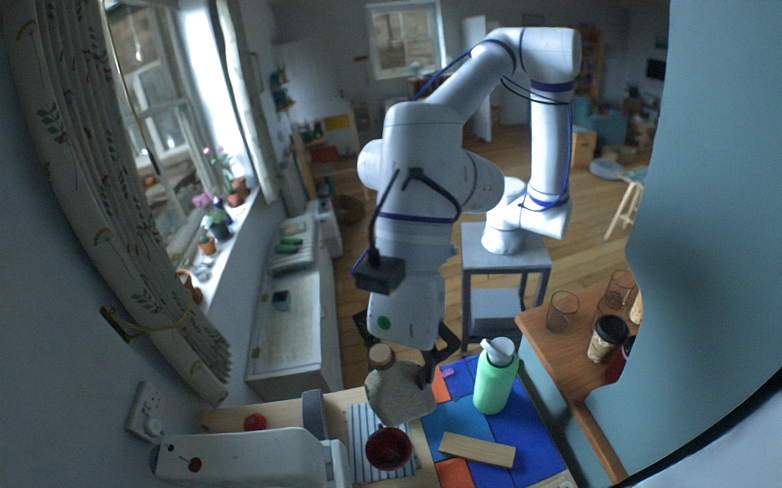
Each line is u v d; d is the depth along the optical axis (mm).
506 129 5148
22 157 304
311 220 2054
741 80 151
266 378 1142
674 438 282
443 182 335
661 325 324
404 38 4382
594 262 2078
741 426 173
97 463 322
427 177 323
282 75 3069
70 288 416
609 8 4278
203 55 1399
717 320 230
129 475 387
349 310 2043
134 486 383
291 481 398
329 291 1999
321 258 1997
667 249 304
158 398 574
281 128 3097
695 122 223
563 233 1016
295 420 721
